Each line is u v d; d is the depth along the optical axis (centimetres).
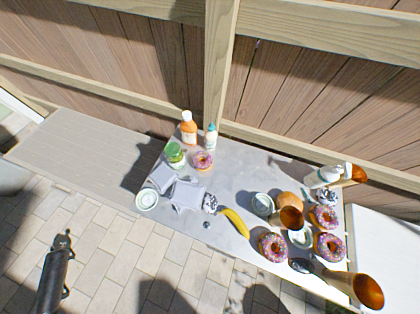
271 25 41.8
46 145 107.5
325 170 56.1
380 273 61.5
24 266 121.7
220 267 122.5
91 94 118.1
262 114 73.5
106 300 112.4
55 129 114.3
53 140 109.6
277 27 41.7
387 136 59.9
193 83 73.0
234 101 73.0
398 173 70.7
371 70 44.9
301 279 50.9
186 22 48.8
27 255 125.2
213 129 60.6
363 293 42.7
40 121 179.7
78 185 93.9
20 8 73.1
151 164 101.2
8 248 127.5
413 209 92.1
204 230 57.7
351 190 99.0
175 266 122.5
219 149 74.8
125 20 59.3
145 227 135.9
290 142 78.5
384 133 59.3
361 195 99.6
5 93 148.4
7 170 135.0
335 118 61.5
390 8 34.5
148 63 72.8
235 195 64.1
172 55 64.5
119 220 138.5
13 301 111.7
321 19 37.4
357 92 51.0
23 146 107.0
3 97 147.9
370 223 70.4
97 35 70.1
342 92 52.6
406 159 65.4
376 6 35.0
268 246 51.2
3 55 113.6
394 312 56.0
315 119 65.2
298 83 55.3
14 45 100.8
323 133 70.6
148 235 132.9
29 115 169.2
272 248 55.0
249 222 59.1
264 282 118.2
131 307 110.7
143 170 99.4
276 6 38.4
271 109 69.0
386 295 58.3
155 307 110.8
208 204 55.4
